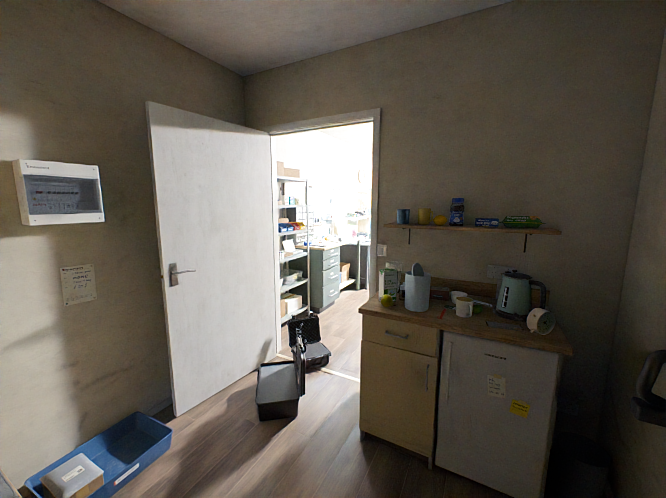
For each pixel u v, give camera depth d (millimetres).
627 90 1390
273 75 2338
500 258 1743
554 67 1506
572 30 1454
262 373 2262
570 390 1664
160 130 1714
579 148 1502
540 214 1619
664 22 1304
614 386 1487
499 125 1654
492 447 1412
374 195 2053
